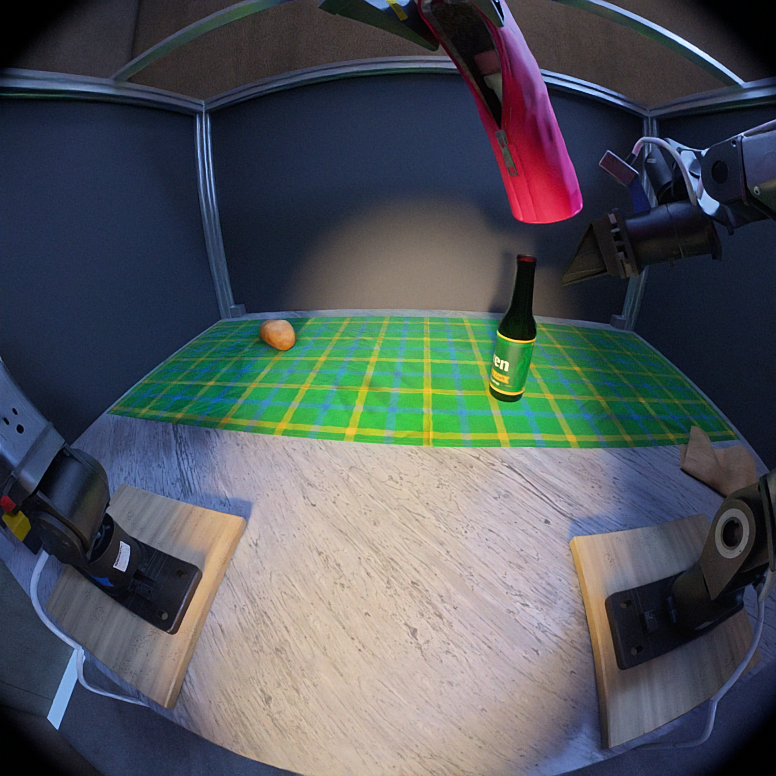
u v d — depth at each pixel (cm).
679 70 30.1
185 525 27.0
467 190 66.8
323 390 51.6
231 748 10.1
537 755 9.4
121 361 51.9
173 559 22.4
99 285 42.7
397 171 66.0
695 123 26.5
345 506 32.0
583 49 41.9
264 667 17.1
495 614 21.0
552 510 29.7
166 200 56.1
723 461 29.3
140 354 57.8
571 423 41.9
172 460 37.2
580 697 12.8
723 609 9.4
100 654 12.3
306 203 72.6
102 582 16.4
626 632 14.9
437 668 17.6
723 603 9.7
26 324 26.4
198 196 67.9
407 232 75.1
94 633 13.8
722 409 40.3
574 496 30.8
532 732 11.4
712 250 16.2
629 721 8.5
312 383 53.7
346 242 78.2
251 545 27.3
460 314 83.3
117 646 13.8
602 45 37.8
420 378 54.0
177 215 61.8
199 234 72.7
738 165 7.7
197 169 63.1
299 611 21.9
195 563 23.4
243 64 57.6
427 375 54.7
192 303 75.3
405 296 85.4
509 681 15.7
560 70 50.4
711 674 7.8
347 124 59.4
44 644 33.7
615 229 22.6
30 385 28.5
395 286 84.0
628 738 7.2
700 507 24.9
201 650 17.2
